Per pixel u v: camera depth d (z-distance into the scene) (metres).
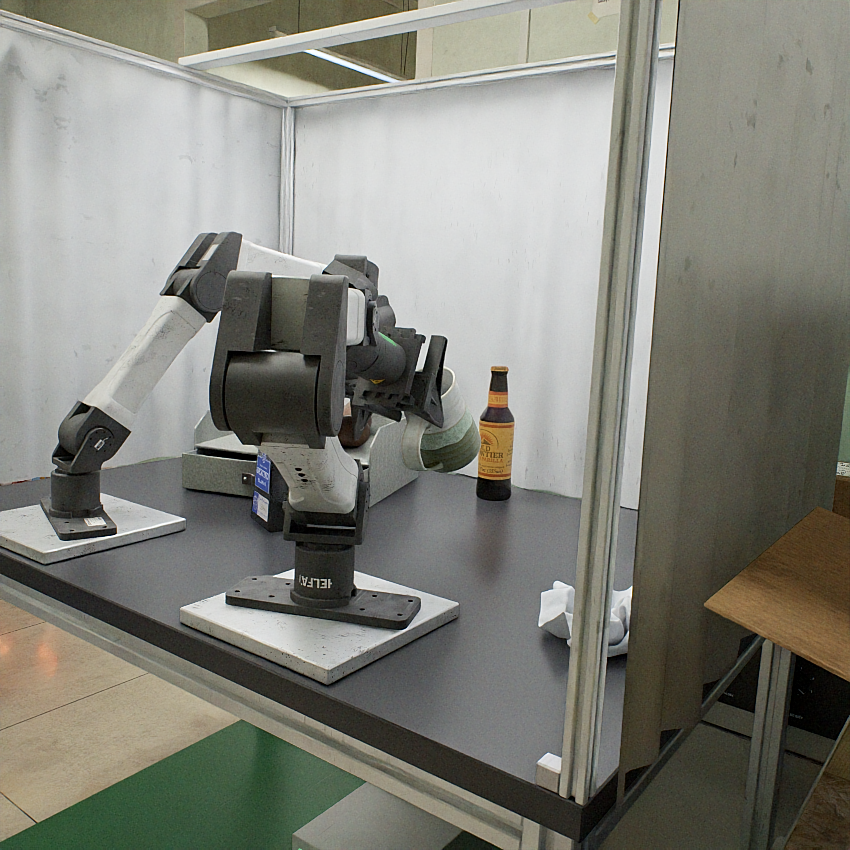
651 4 0.484
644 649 0.599
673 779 1.468
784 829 1.355
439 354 0.985
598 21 2.028
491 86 1.476
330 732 0.723
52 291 1.394
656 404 0.560
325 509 0.811
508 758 0.622
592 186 1.376
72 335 1.433
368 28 1.256
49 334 1.400
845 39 0.847
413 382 0.988
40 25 1.291
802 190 0.794
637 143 0.496
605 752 0.637
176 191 1.567
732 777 1.401
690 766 1.445
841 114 0.868
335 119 1.698
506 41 2.190
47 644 2.720
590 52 2.049
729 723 1.394
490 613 0.906
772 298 0.731
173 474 1.491
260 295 0.612
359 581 0.938
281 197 1.767
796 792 1.337
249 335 0.601
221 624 0.803
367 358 0.920
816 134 0.797
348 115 1.675
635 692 0.602
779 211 0.714
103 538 1.052
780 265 0.758
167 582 0.954
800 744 1.326
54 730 2.207
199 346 1.670
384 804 1.400
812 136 0.792
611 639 0.799
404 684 0.732
